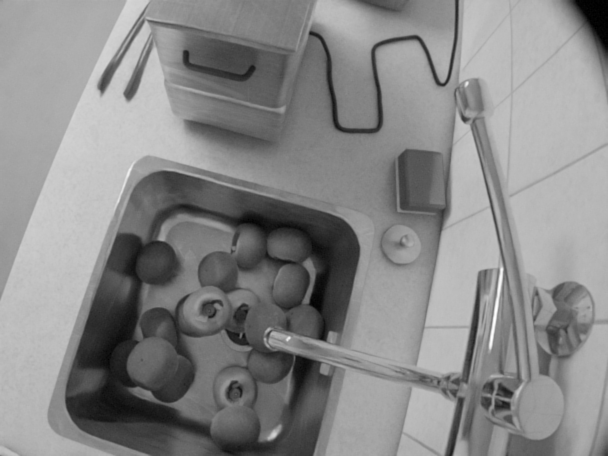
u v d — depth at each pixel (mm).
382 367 311
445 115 581
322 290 681
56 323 511
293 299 620
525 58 401
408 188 516
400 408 493
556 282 290
